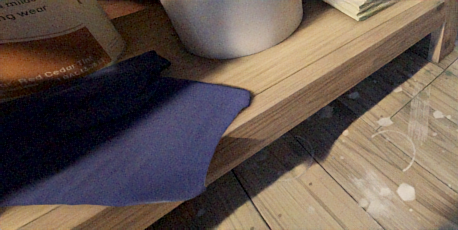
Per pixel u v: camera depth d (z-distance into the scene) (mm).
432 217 478
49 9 371
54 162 308
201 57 485
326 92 492
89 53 419
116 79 368
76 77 412
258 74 459
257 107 401
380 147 599
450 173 552
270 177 524
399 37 606
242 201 480
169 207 332
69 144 326
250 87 433
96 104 349
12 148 317
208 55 477
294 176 531
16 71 369
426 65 829
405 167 562
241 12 446
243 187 506
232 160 384
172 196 306
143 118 357
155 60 452
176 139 337
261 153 566
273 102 411
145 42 511
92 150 318
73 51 401
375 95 724
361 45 538
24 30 358
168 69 453
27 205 279
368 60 552
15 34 354
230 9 433
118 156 313
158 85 402
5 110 359
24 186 284
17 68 368
